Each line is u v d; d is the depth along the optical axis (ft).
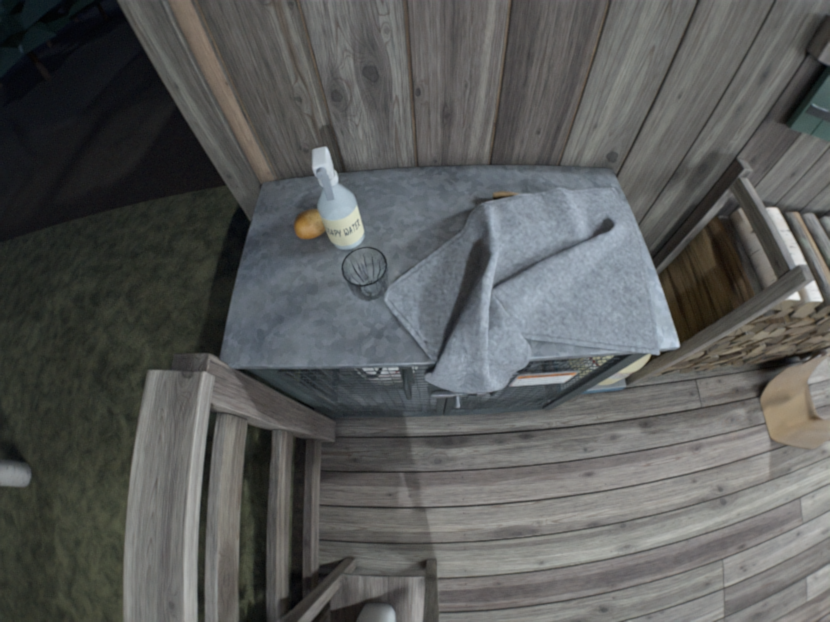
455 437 4.504
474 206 2.567
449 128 2.449
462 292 2.243
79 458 4.548
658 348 1.979
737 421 4.133
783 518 3.331
